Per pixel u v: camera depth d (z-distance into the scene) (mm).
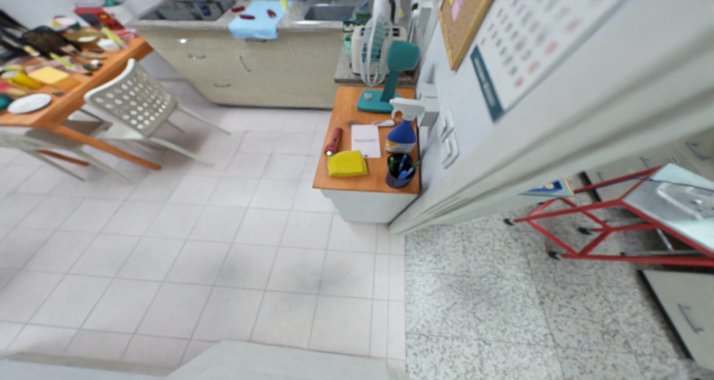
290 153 1794
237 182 1640
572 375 1010
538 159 241
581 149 214
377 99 856
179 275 1278
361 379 874
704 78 126
